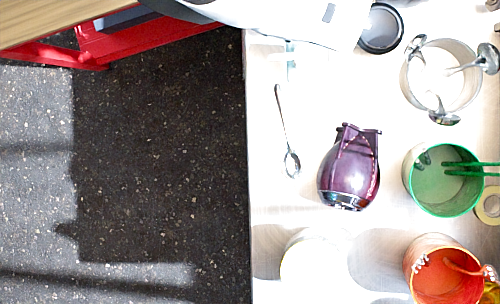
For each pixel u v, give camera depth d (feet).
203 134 6.534
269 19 2.436
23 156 6.679
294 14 2.518
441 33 3.598
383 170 3.655
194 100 6.525
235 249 6.562
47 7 4.171
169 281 6.625
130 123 6.582
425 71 3.608
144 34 6.031
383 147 3.649
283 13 2.479
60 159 6.651
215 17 2.341
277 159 3.694
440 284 3.643
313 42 2.604
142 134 6.578
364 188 3.404
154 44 6.081
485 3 3.426
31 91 6.643
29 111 6.653
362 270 3.687
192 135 6.542
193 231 6.584
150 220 6.611
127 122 6.584
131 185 6.609
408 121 3.633
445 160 3.611
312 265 3.343
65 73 6.608
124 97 6.575
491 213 3.610
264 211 3.712
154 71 6.542
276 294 3.729
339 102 3.656
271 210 3.709
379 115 3.643
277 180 3.700
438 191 3.622
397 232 3.664
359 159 3.419
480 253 3.635
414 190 3.631
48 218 6.688
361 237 3.680
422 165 3.263
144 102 6.562
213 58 6.494
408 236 3.661
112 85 6.578
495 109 3.595
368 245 3.679
